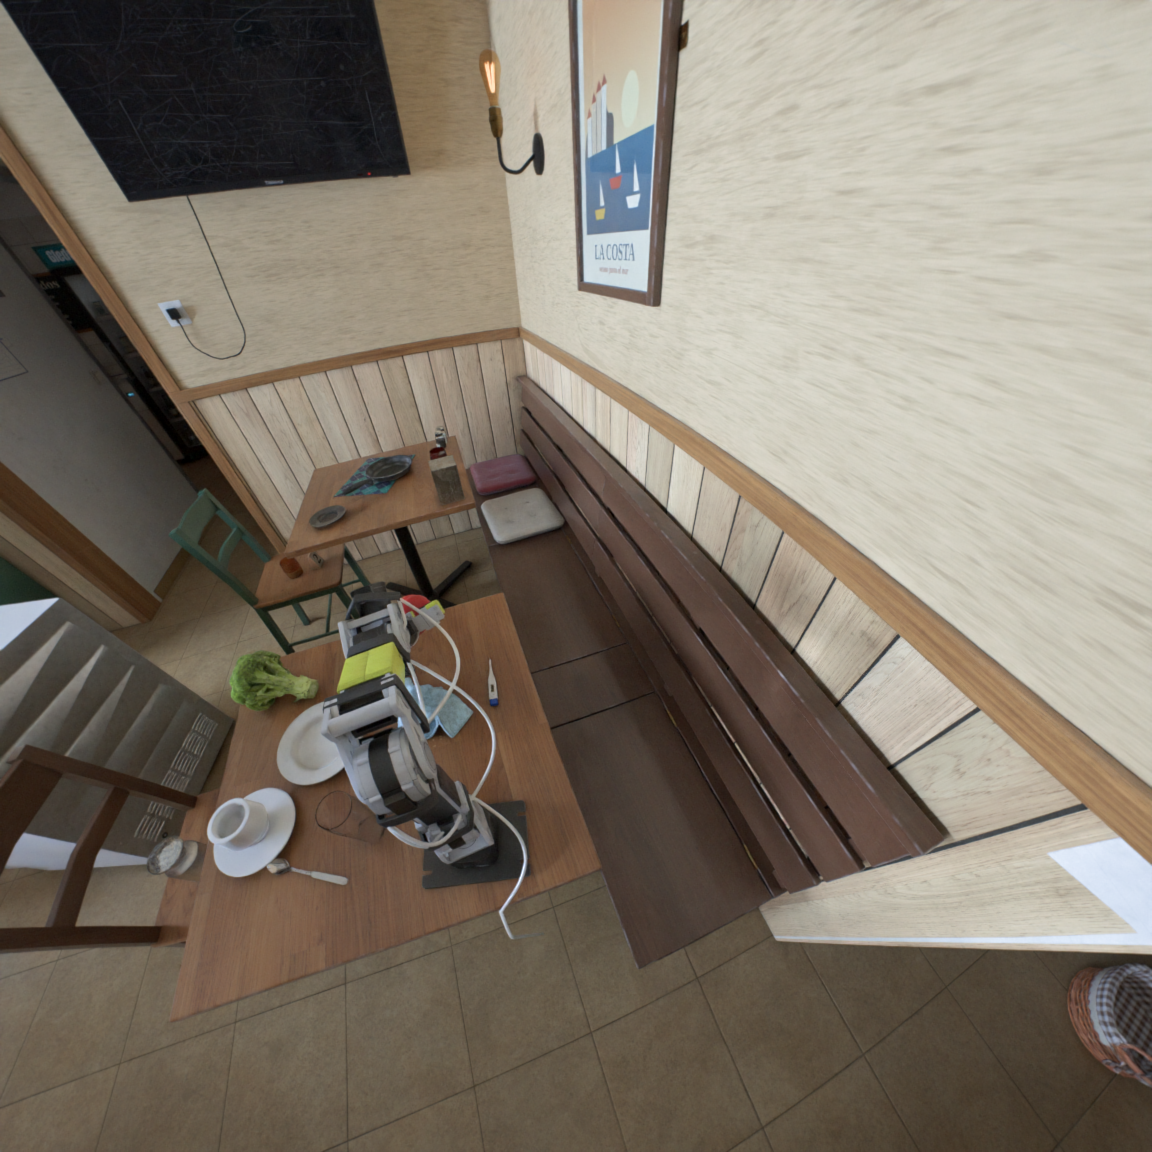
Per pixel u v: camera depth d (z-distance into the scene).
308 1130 0.751
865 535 0.476
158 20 0.776
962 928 0.454
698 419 0.746
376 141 1.102
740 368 0.592
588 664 1.232
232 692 0.705
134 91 0.841
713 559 0.855
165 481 2.392
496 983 0.970
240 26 0.830
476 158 1.279
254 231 1.194
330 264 1.345
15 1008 0.867
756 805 0.785
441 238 1.420
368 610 0.558
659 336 0.771
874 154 0.316
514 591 1.466
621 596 1.270
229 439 1.614
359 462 1.667
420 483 1.481
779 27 0.345
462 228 1.420
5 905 1.039
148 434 2.311
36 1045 0.819
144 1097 0.770
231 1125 0.749
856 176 0.338
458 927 1.068
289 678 0.775
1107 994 0.773
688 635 0.945
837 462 0.483
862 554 0.484
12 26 0.747
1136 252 0.203
